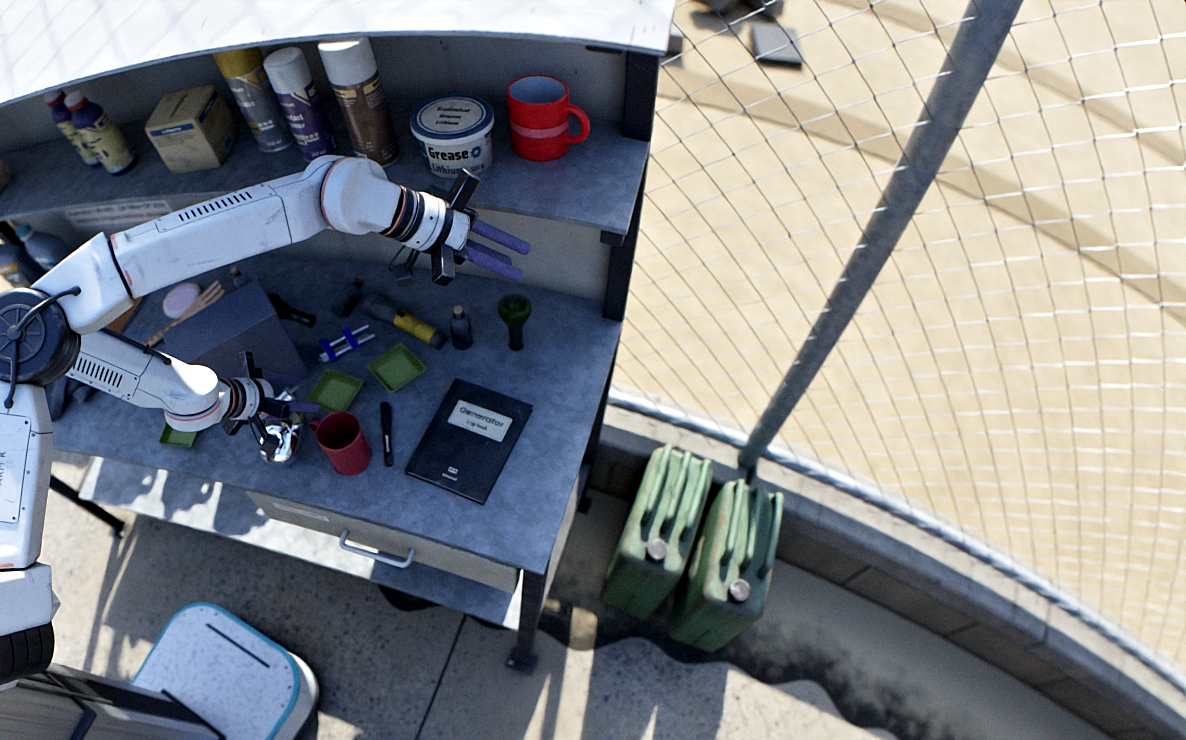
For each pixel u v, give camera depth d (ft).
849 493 3.837
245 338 3.260
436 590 5.218
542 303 3.266
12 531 2.196
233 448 3.900
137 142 2.811
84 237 4.319
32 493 2.143
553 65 1.732
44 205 3.010
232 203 1.743
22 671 2.477
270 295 3.708
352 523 3.718
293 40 1.122
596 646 5.624
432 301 3.512
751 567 4.072
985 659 4.090
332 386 3.679
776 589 5.014
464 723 6.010
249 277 4.001
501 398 3.276
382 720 6.289
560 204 1.961
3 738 3.505
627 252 2.541
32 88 1.474
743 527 4.103
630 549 4.419
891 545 3.844
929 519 3.514
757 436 3.919
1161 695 2.597
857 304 2.290
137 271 1.815
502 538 3.281
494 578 3.603
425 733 6.132
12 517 2.168
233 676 5.935
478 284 3.414
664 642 5.397
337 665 6.492
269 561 6.848
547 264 3.039
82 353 2.499
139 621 7.361
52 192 3.005
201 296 4.045
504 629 5.940
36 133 3.079
